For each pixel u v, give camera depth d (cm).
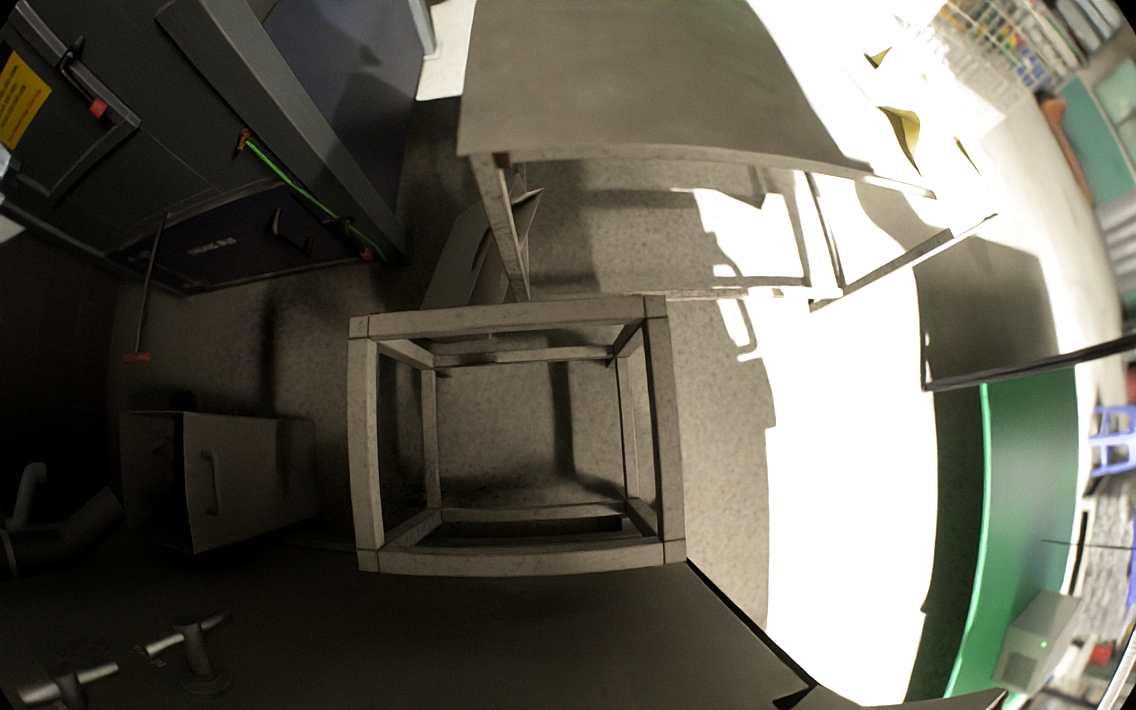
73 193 28.7
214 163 43.5
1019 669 36.4
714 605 41.7
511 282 60.8
